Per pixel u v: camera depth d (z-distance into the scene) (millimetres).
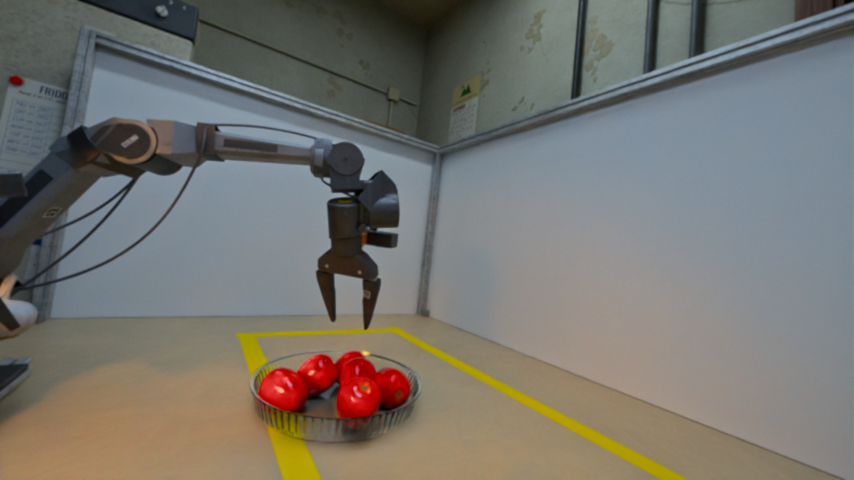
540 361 910
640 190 759
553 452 470
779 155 576
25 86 817
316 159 479
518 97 1520
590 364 803
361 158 493
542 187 985
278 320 1037
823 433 498
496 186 1145
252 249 1054
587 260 843
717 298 622
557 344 882
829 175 525
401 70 2228
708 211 650
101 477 332
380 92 2144
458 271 1256
